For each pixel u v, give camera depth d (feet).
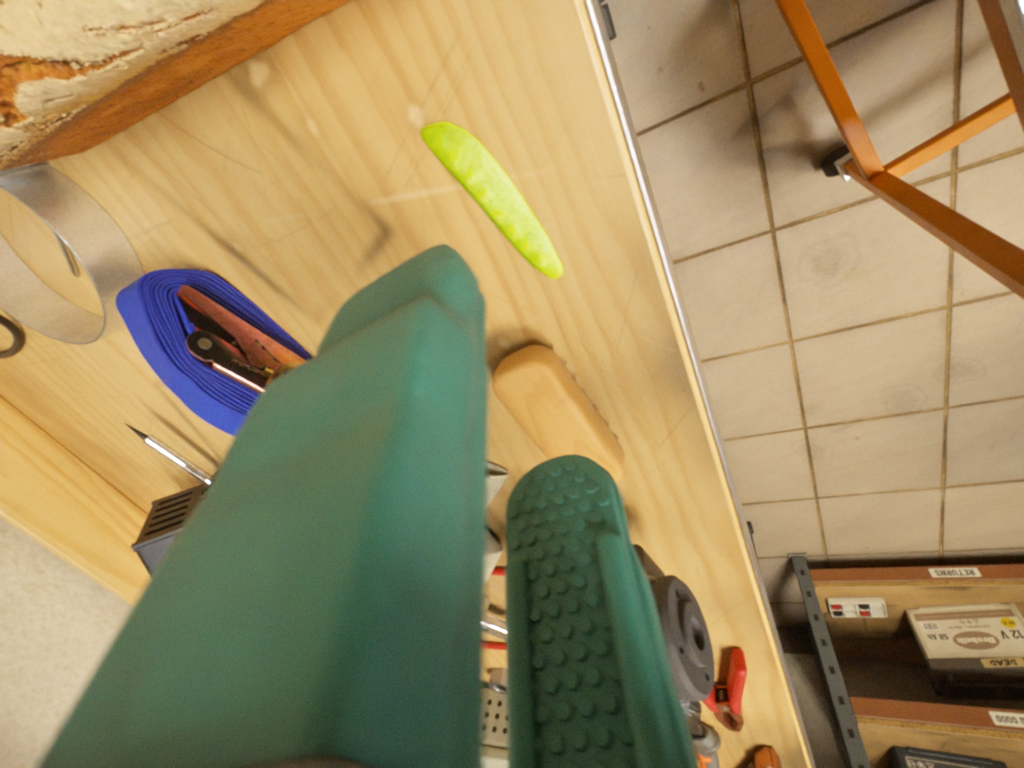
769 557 5.355
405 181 0.703
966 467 4.009
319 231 0.795
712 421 0.837
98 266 0.867
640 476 0.957
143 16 0.423
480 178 0.655
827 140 2.883
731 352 3.913
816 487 4.556
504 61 0.577
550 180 0.649
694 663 0.741
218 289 0.893
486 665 1.794
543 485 0.375
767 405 4.135
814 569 4.994
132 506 1.693
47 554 1.516
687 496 0.958
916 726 3.749
